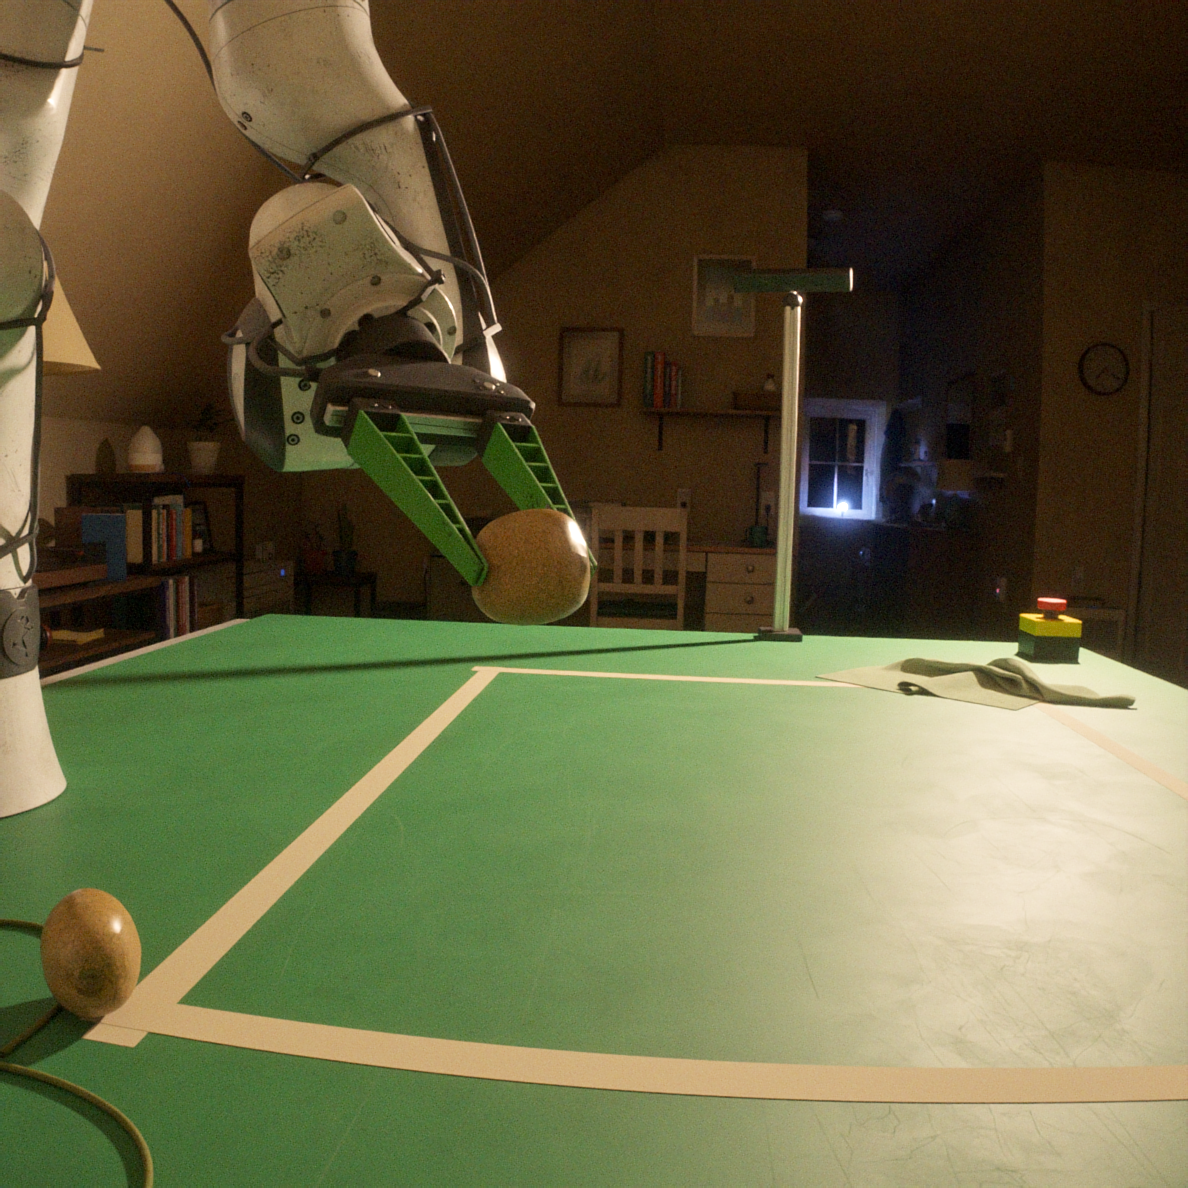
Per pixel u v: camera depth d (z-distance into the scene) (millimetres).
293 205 566
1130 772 742
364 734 826
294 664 1132
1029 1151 291
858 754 800
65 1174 266
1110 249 4712
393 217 661
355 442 443
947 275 6702
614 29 3351
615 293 5020
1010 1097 322
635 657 1252
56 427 3080
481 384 497
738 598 4534
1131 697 989
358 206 466
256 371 578
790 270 1385
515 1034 369
